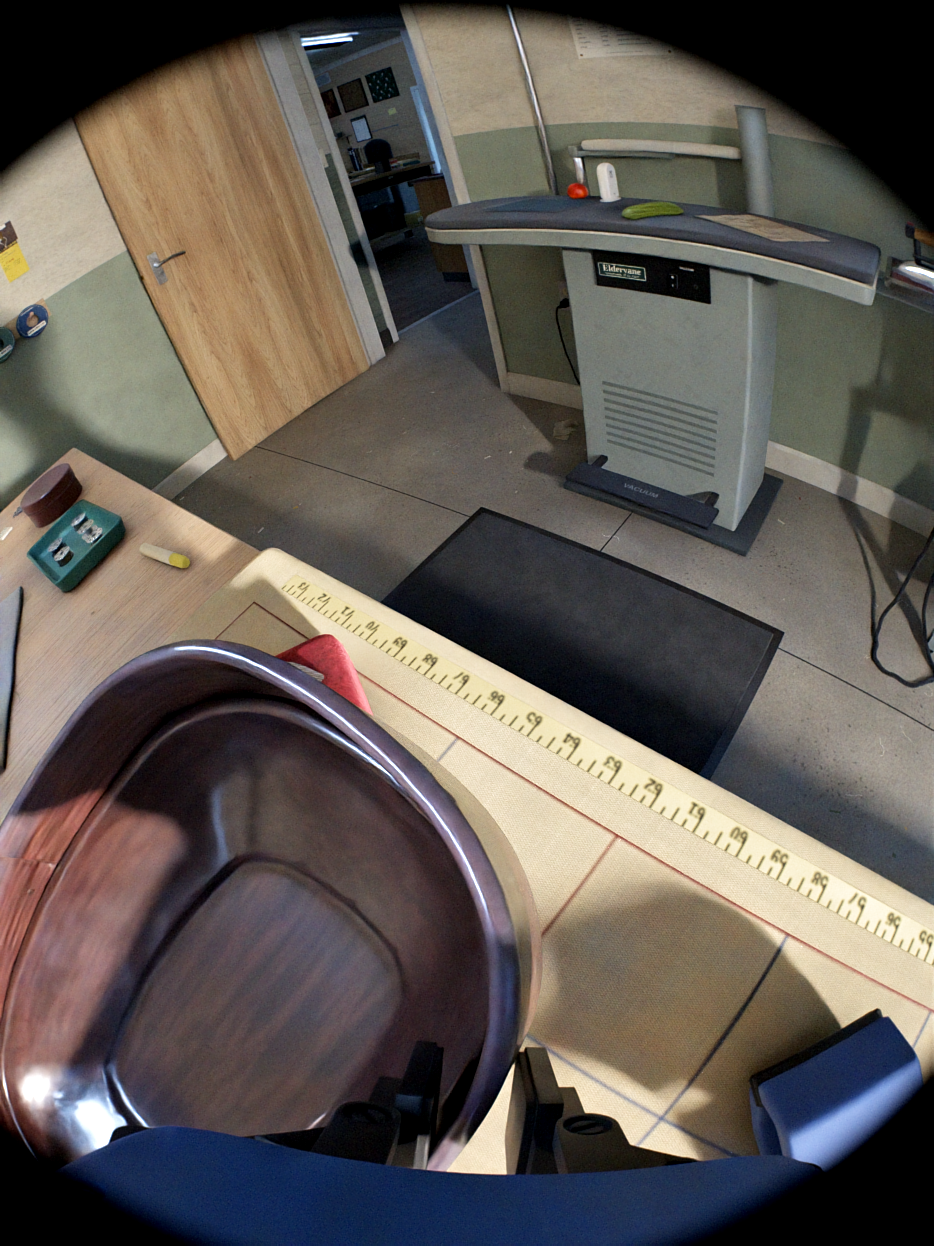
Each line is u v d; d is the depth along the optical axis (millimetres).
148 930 201
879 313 1008
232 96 1410
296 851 200
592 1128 76
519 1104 96
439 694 338
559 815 277
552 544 1645
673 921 229
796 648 1257
